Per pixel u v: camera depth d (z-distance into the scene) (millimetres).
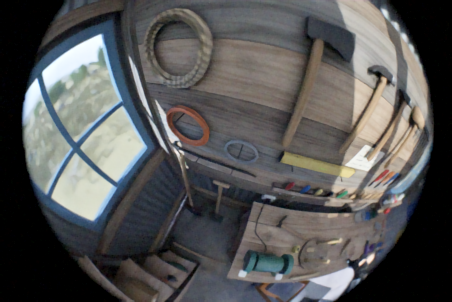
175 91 435
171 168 1086
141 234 670
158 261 561
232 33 251
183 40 295
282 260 402
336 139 325
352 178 401
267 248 582
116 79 386
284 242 602
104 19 197
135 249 532
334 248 432
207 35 243
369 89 183
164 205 1024
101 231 282
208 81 364
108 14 186
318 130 335
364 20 86
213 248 1089
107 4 140
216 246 1114
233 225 1349
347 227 541
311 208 977
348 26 127
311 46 206
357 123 257
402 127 137
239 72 315
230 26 240
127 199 513
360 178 379
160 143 784
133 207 603
